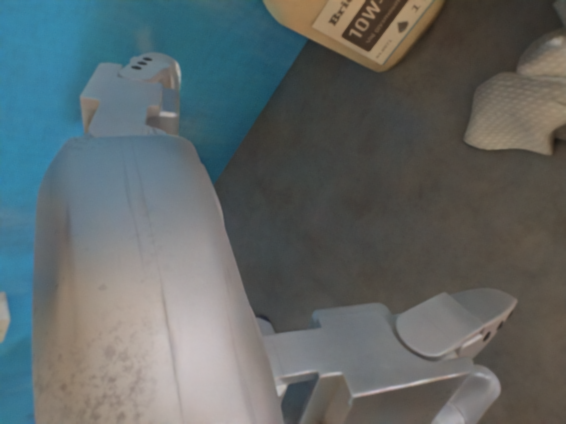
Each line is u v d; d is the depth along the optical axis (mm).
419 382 88
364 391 83
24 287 640
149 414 56
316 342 91
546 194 337
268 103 576
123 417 56
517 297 353
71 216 69
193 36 439
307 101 524
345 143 482
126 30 397
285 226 554
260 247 590
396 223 435
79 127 458
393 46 398
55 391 58
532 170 344
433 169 405
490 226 368
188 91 494
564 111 287
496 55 364
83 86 421
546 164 337
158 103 117
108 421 55
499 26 362
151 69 141
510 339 357
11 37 353
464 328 105
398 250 433
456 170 389
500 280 362
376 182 452
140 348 60
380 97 448
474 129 363
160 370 59
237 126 590
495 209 365
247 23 460
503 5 359
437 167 402
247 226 611
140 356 59
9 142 430
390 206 440
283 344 89
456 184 389
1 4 330
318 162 511
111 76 127
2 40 351
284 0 305
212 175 653
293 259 543
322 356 89
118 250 66
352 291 476
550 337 336
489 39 368
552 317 335
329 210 499
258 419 62
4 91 386
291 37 508
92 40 389
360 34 361
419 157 416
